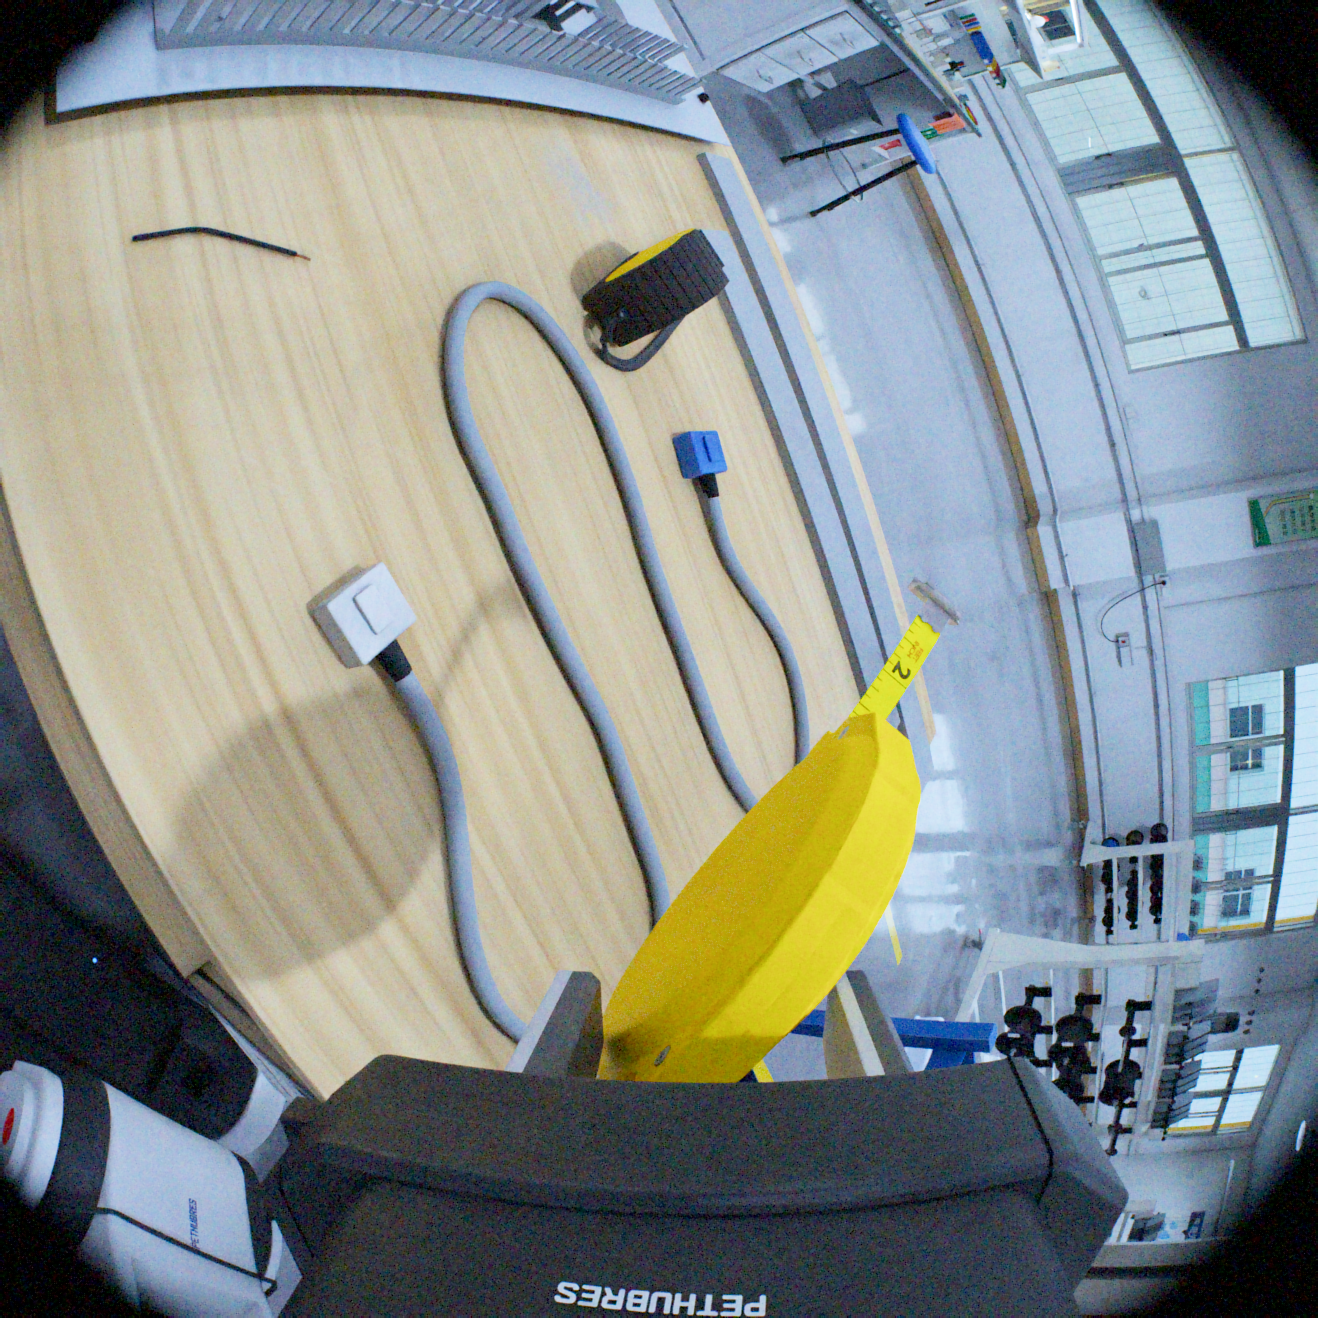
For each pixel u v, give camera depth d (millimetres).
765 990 121
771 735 477
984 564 3995
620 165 436
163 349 211
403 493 291
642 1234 62
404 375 296
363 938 252
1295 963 5032
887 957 2449
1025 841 4217
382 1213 62
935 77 2354
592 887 344
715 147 547
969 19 2272
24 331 166
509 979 299
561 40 329
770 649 488
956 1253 53
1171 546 4563
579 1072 124
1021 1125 69
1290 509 3815
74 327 182
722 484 470
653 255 368
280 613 245
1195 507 4329
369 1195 65
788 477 537
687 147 510
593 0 348
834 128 3125
